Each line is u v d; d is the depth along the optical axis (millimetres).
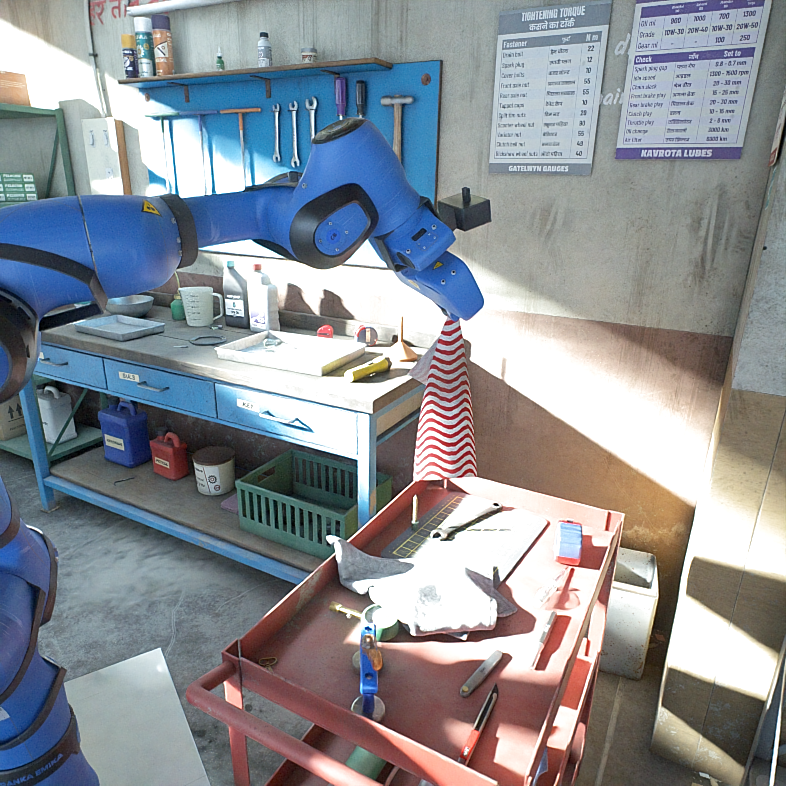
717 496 1286
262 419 1811
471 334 1994
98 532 2462
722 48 1448
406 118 1866
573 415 1906
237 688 816
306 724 1614
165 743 924
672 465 1803
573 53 1603
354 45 1897
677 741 1506
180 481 2510
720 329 1635
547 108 1673
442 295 775
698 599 1373
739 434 1229
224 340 2093
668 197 1602
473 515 1219
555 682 828
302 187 703
